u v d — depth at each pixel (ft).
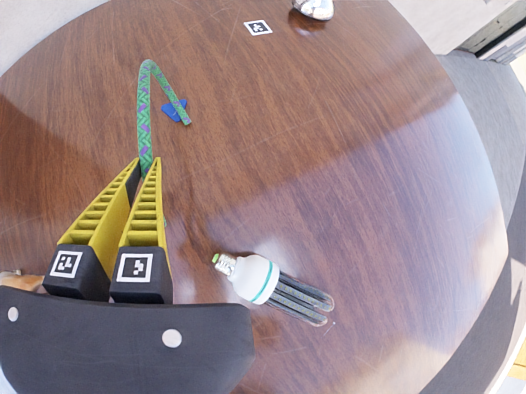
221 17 1.172
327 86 1.239
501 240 1.597
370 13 1.572
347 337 1.033
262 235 1.022
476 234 1.431
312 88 1.210
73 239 0.255
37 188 0.780
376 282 1.116
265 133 1.100
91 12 0.968
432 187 1.328
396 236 1.188
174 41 1.074
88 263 0.224
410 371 1.092
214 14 1.166
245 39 1.175
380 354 1.060
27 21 0.598
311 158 1.133
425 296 1.190
